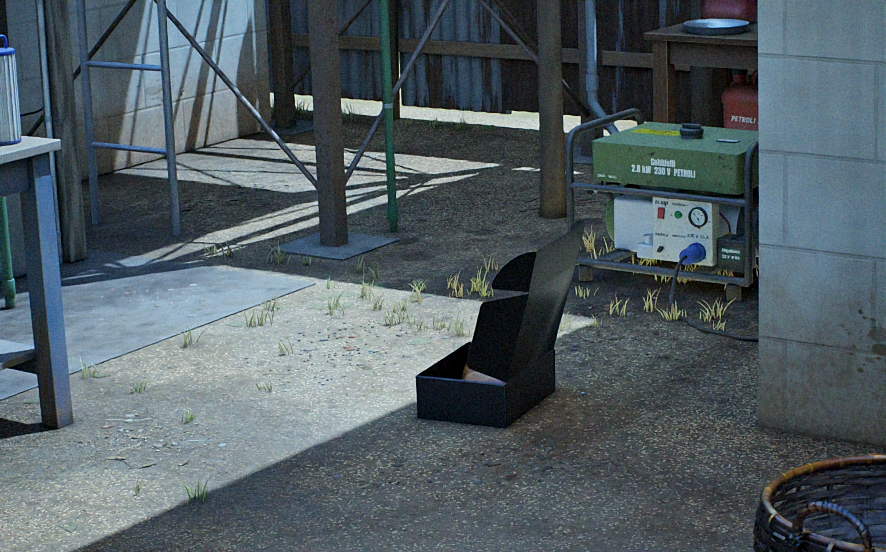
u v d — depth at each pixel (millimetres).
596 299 6131
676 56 7296
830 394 4788
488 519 4404
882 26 4494
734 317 5881
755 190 6303
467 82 9113
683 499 4473
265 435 5008
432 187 7800
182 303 6244
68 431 5086
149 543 4330
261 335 5882
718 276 6068
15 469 4818
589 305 6068
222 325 6002
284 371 5528
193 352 5737
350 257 6750
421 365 5537
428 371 5135
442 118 9269
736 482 4562
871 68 4534
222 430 5056
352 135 8938
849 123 4598
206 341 5842
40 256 4989
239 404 5257
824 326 4756
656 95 7360
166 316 6104
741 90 7354
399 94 9294
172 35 8543
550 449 4828
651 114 8584
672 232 6138
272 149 8691
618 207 6348
